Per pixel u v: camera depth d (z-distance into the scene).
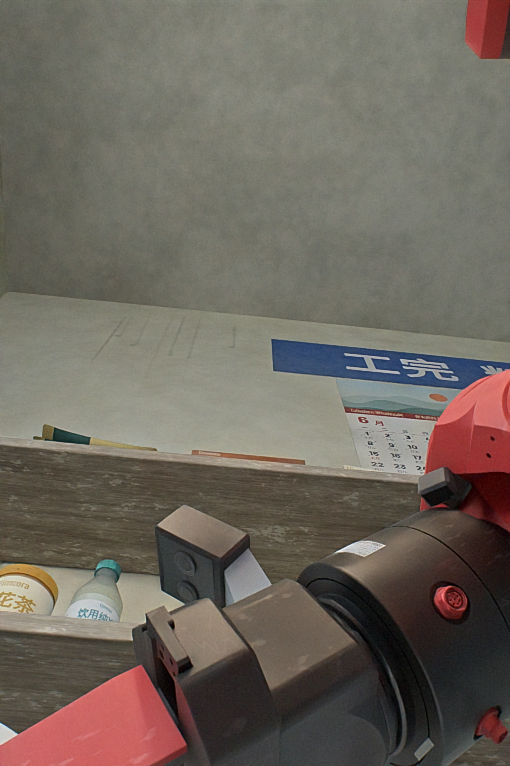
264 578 0.264
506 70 1.753
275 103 1.793
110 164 1.864
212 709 0.160
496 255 1.978
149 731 0.168
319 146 1.843
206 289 2.027
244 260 1.987
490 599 0.218
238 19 1.702
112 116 1.808
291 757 0.181
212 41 1.726
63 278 2.012
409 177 1.879
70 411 1.299
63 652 0.520
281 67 1.753
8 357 1.527
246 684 0.166
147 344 1.713
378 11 1.693
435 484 0.265
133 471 0.795
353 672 0.187
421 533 0.242
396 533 0.247
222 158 1.858
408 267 1.995
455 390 1.638
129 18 1.701
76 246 1.968
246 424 1.331
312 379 1.606
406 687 0.205
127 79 1.766
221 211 1.923
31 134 1.828
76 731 0.168
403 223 1.937
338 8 1.690
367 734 0.198
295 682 0.180
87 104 1.794
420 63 1.747
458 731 0.200
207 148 1.846
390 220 1.933
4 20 1.701
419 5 1.686
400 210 1.920
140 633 0.186
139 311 1.980
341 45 1.729
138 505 0.817
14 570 0.660
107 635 0.516
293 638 0.195
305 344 1.850
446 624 0.207
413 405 1.517
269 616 0.204
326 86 1.774
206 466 0.792
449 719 0.197
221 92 1.781
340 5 1.687
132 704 0.176
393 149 1.846
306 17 1.700
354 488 0.806
